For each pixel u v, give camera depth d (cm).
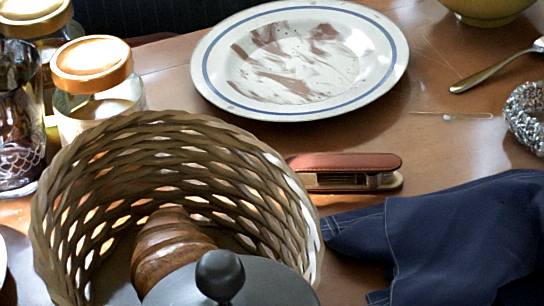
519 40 111.9
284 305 62.4
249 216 91.5
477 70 108.7
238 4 166.1
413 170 98.6
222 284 59.7
